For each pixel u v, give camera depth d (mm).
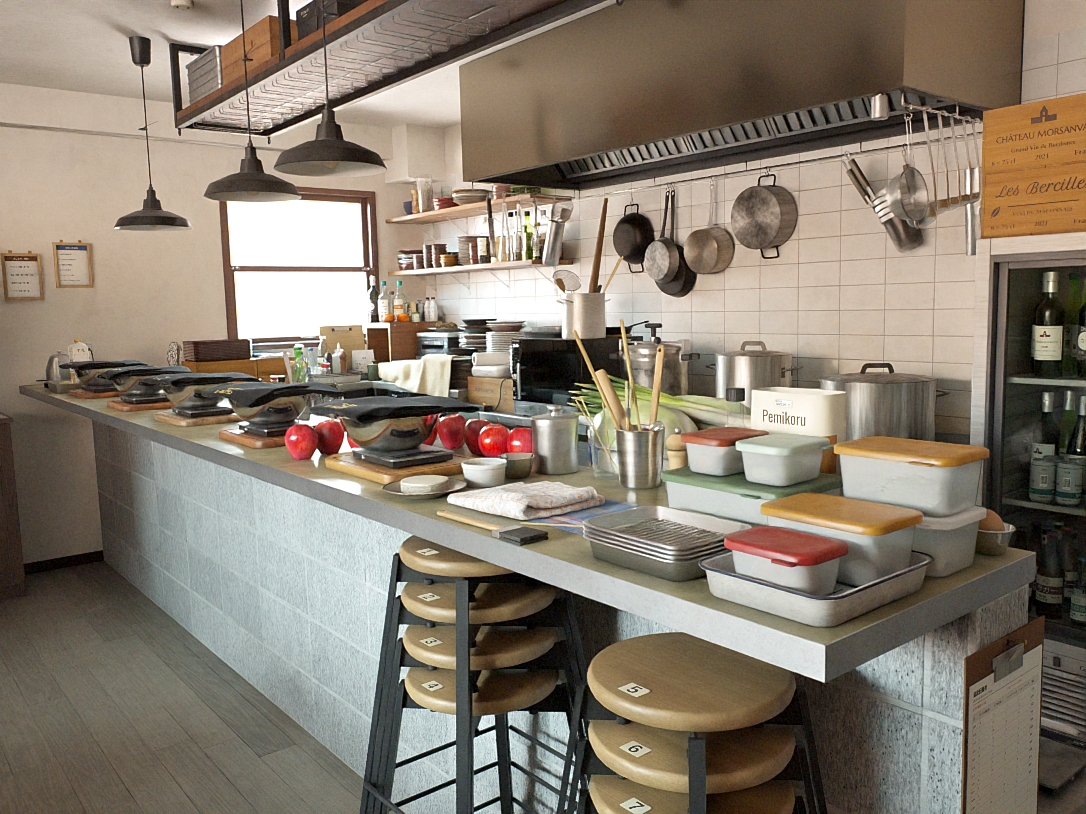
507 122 4019
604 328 4180
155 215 3712
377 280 5870
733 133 3968
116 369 3474
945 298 3305
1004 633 1181
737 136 3821
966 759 1121
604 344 4184
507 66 3982
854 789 1291
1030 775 1247
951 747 1169
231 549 3289
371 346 5860
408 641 1553
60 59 4009
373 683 2477
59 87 4500
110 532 4773
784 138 3646
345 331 5755
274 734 2872
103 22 3516
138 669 3424
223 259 5231
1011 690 1188
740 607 1036
